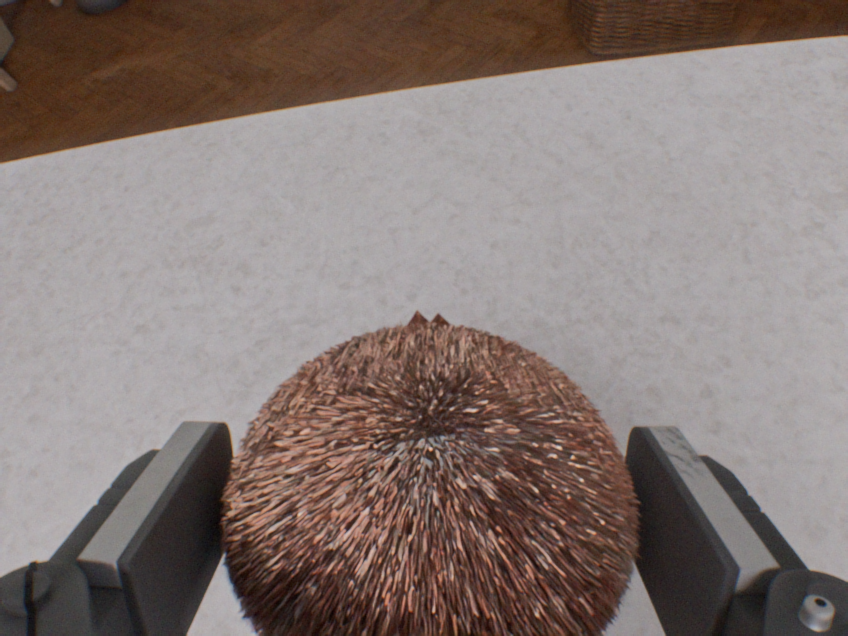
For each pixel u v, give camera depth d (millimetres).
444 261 301
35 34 2026
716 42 1587
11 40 2006
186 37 1874
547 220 310
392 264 303
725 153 327
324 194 337
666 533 84
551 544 86
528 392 87
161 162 368
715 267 284
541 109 362
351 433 85
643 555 93
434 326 100
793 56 374
